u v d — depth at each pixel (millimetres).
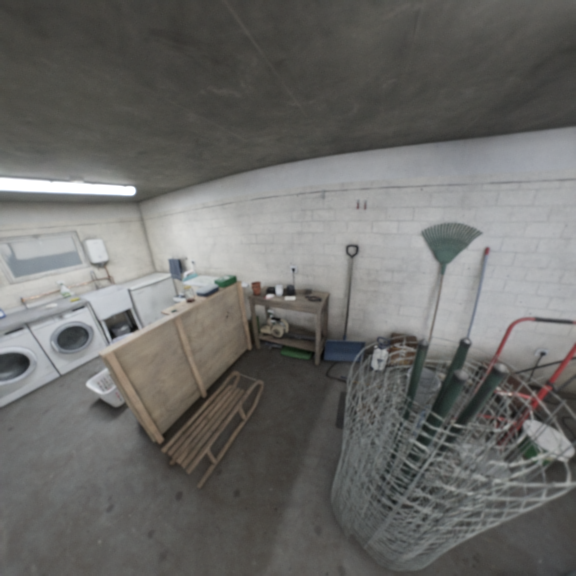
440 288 1599
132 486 1101
